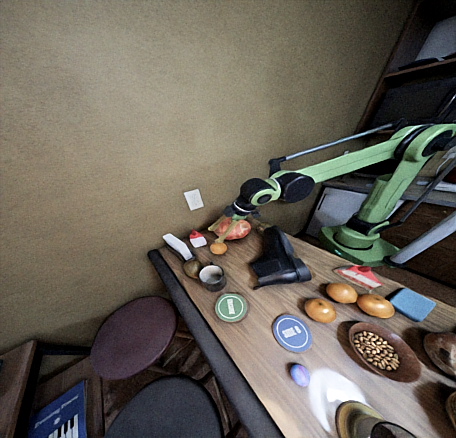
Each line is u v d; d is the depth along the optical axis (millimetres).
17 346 595
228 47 428
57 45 283
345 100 869
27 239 422
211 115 507
